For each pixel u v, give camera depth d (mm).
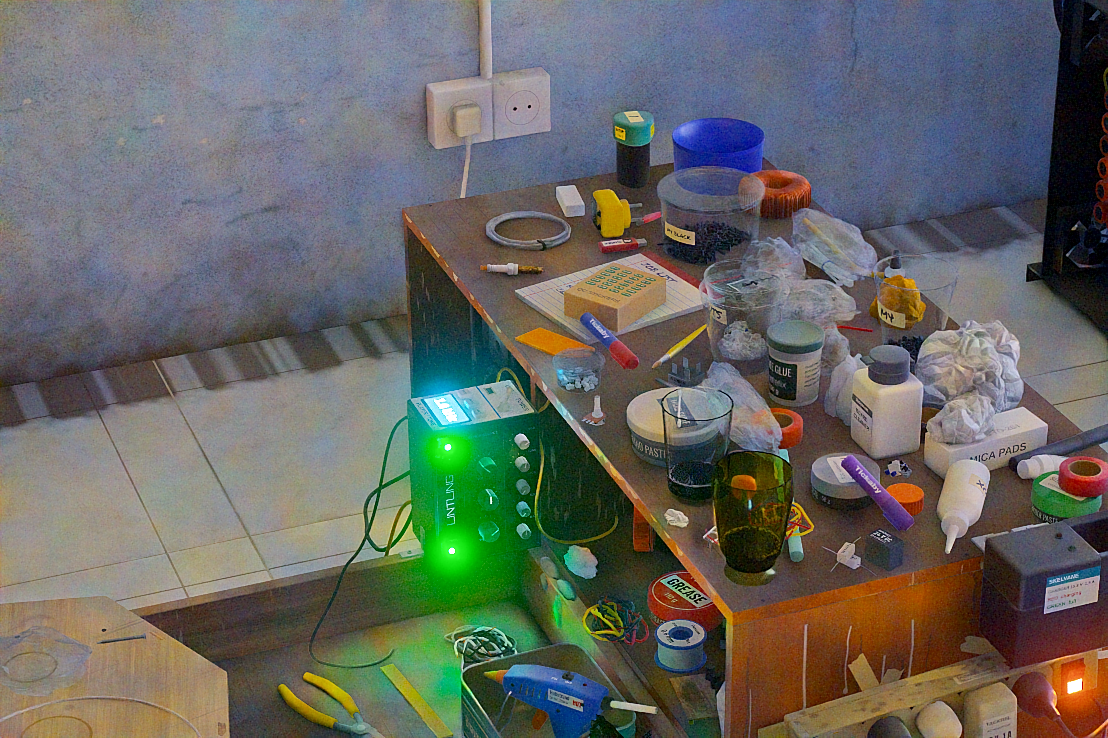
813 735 2618
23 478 3495
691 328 3106
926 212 4174
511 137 3843
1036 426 2811
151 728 2588
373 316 3892
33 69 3534
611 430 2892
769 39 3929
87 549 3336
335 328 3871
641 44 3854
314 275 3826
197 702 2626
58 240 3656
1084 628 2643
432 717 2935
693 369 2991
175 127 3645
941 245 4095
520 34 3775
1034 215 4189
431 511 3030
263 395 3691
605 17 3813
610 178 3495
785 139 4017
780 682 2633
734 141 3517
